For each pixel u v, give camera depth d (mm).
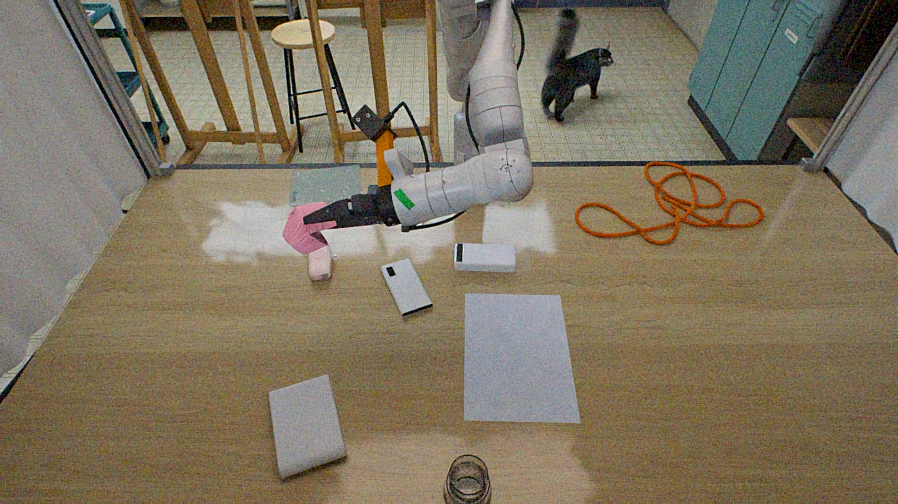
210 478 829
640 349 1008
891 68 1230
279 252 1191
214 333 1029
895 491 821
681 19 4045
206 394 934
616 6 4408
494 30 711
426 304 1067
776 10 2319
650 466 847
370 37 2393
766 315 1069
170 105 2591
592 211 1300
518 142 710
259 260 1173
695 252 1199
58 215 1072
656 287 1122
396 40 3910
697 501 808
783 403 928
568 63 2776
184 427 890
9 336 959
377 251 1195
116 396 931
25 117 1001
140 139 1308
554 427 893
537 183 1381
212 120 3087
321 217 734
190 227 1250
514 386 949
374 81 2553
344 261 1172
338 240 1221
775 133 2391
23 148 993
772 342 1022
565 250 1201
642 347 1011
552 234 1240
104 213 1226
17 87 982
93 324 1043
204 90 3346
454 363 983
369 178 1392
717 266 1168
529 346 1011
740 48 2614
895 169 1222
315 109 3184
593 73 3028
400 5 2338
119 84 1218
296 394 905
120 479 827
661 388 948
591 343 1017
